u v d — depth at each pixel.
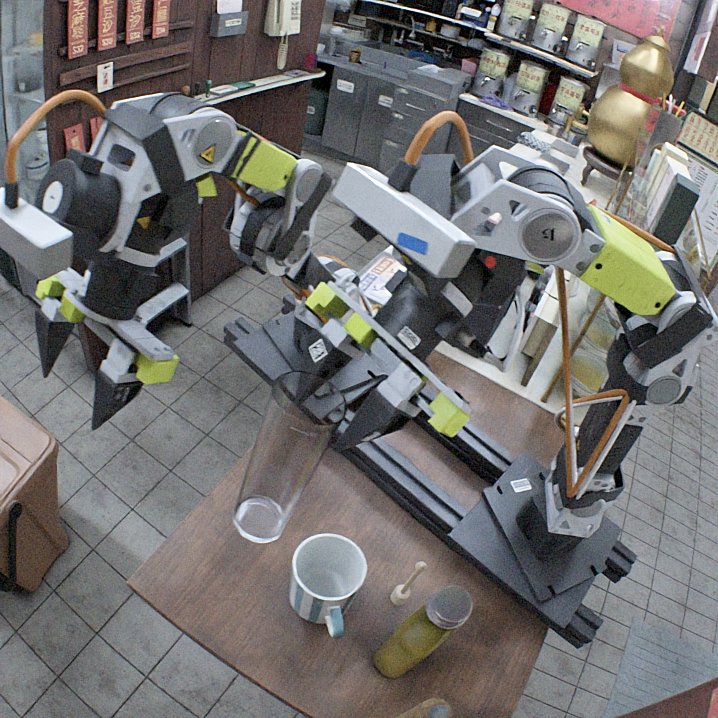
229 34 1.508
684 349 0.376
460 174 0.387
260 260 0.524
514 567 0.622
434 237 0.272
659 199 0.728
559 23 2.496
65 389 1.799
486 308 0.893
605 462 0.498
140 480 1.615
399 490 0.703
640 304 0.363
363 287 1.046
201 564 0.598
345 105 3.335
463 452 0.783
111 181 0.322
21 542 1.123
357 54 3.106
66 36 1.006
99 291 0.369
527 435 0.854
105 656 1.174
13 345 1.886
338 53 3.309
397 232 0.285
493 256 0.373
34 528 1.173
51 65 1.026
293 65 1.991
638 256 0.348
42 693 1.026
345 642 0.563
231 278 2.453
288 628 0.563
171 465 1.684
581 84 2.583
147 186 0.323
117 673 1.149
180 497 1.607
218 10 1.414
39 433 1.145
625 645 1.457
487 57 2.766
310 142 3.724
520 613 0.622
